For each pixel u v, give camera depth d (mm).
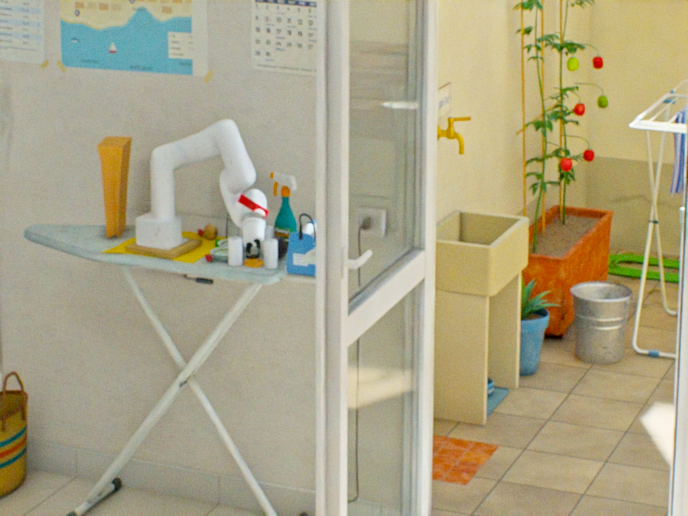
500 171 8397
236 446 6613
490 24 8081
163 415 6707
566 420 7486
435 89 6245
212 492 6677
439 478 6909
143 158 6537
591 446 7219
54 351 6838
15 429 6704
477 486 6841
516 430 7380
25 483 6825
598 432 7361
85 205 6666
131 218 6602
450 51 7601
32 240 6441
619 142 9792
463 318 7373
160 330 6371
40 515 6554
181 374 6332
